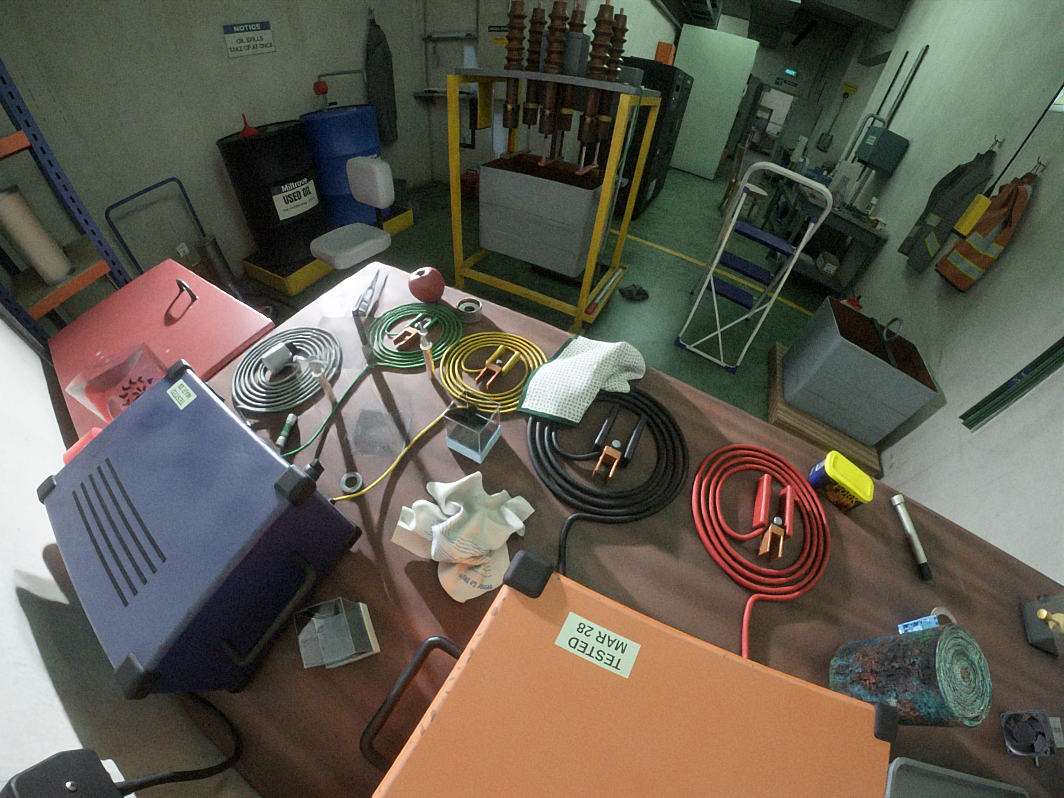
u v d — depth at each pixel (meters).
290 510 0.246
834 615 0.335
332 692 0.263
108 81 0.869
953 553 0.382
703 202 4.155
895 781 0.197
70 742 0.099
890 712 0.143
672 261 2.780
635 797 0.129
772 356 2.022
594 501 0.417
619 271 2.192
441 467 0.437
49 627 0.152
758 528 0.403
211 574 0.194
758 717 0.154
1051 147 0.637
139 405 0.273
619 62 1.215
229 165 1.489
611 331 2.064
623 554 0.385
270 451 0.265
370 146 2.080
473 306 0.624
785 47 5.373
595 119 1.302
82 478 0.212
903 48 1.939
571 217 1.613
